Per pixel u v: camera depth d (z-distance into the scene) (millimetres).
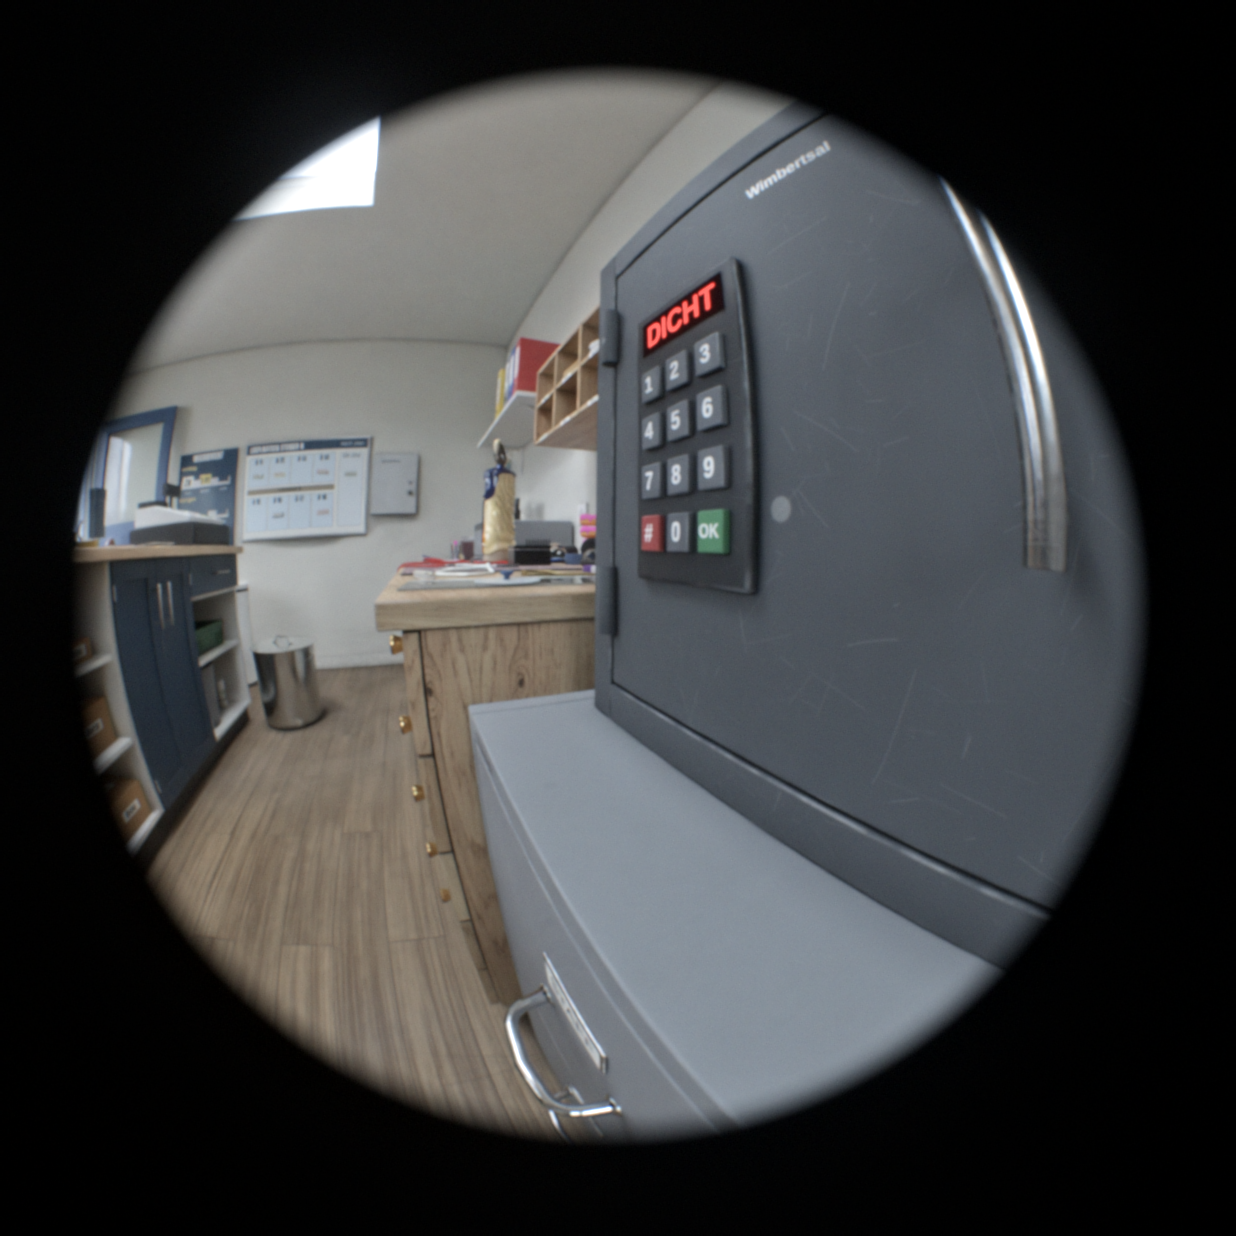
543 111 691
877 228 88
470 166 952
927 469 103
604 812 200
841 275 112
